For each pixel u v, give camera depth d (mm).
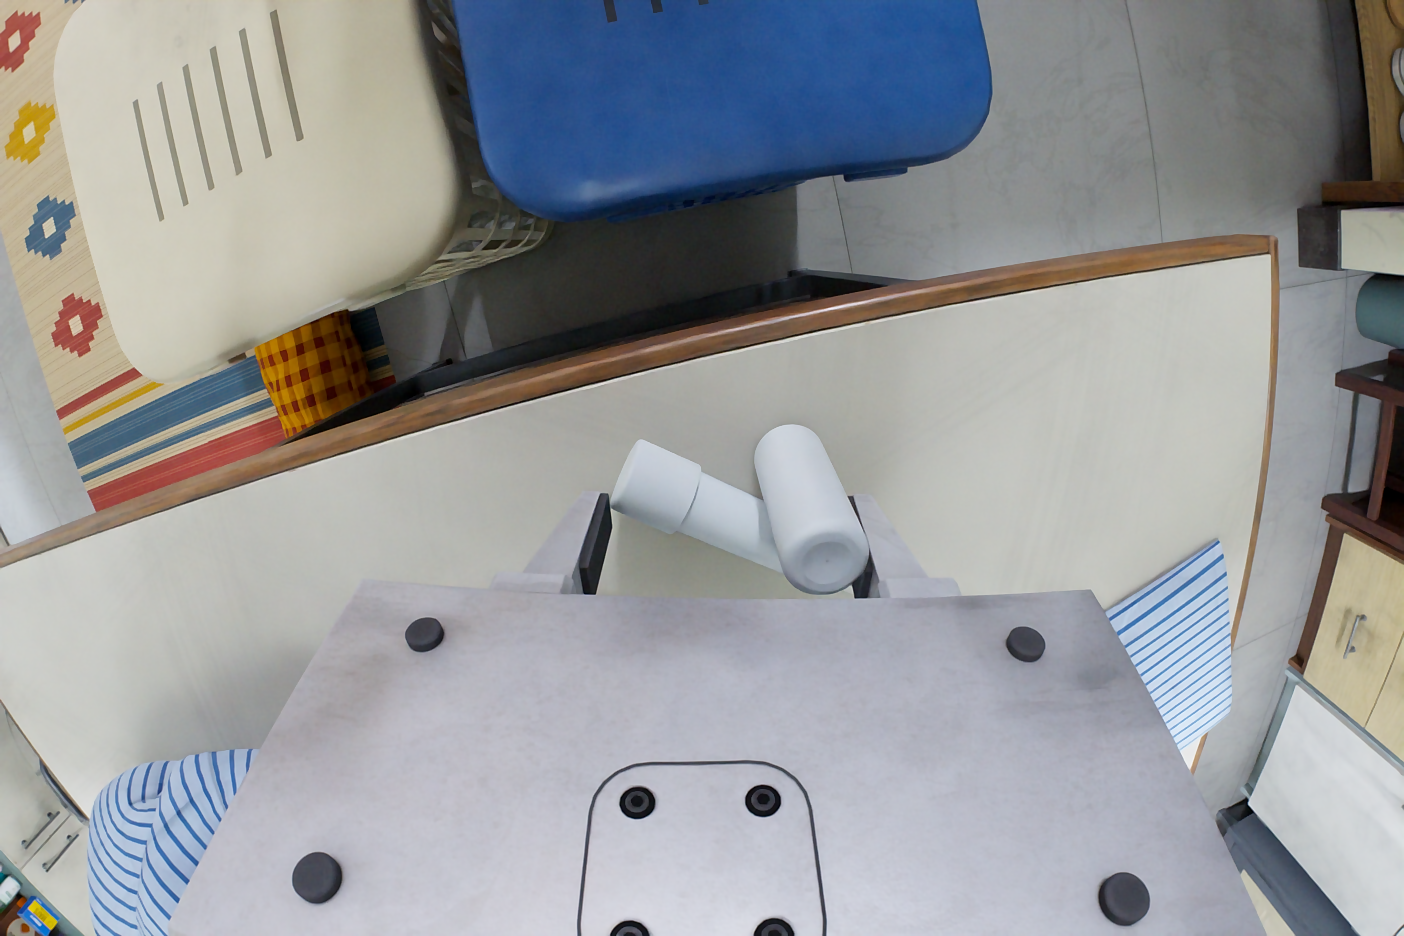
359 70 301
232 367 861
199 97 296
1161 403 157
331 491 160
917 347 151
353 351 787
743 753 69
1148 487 166
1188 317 148
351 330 808
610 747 70
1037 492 166
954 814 60
